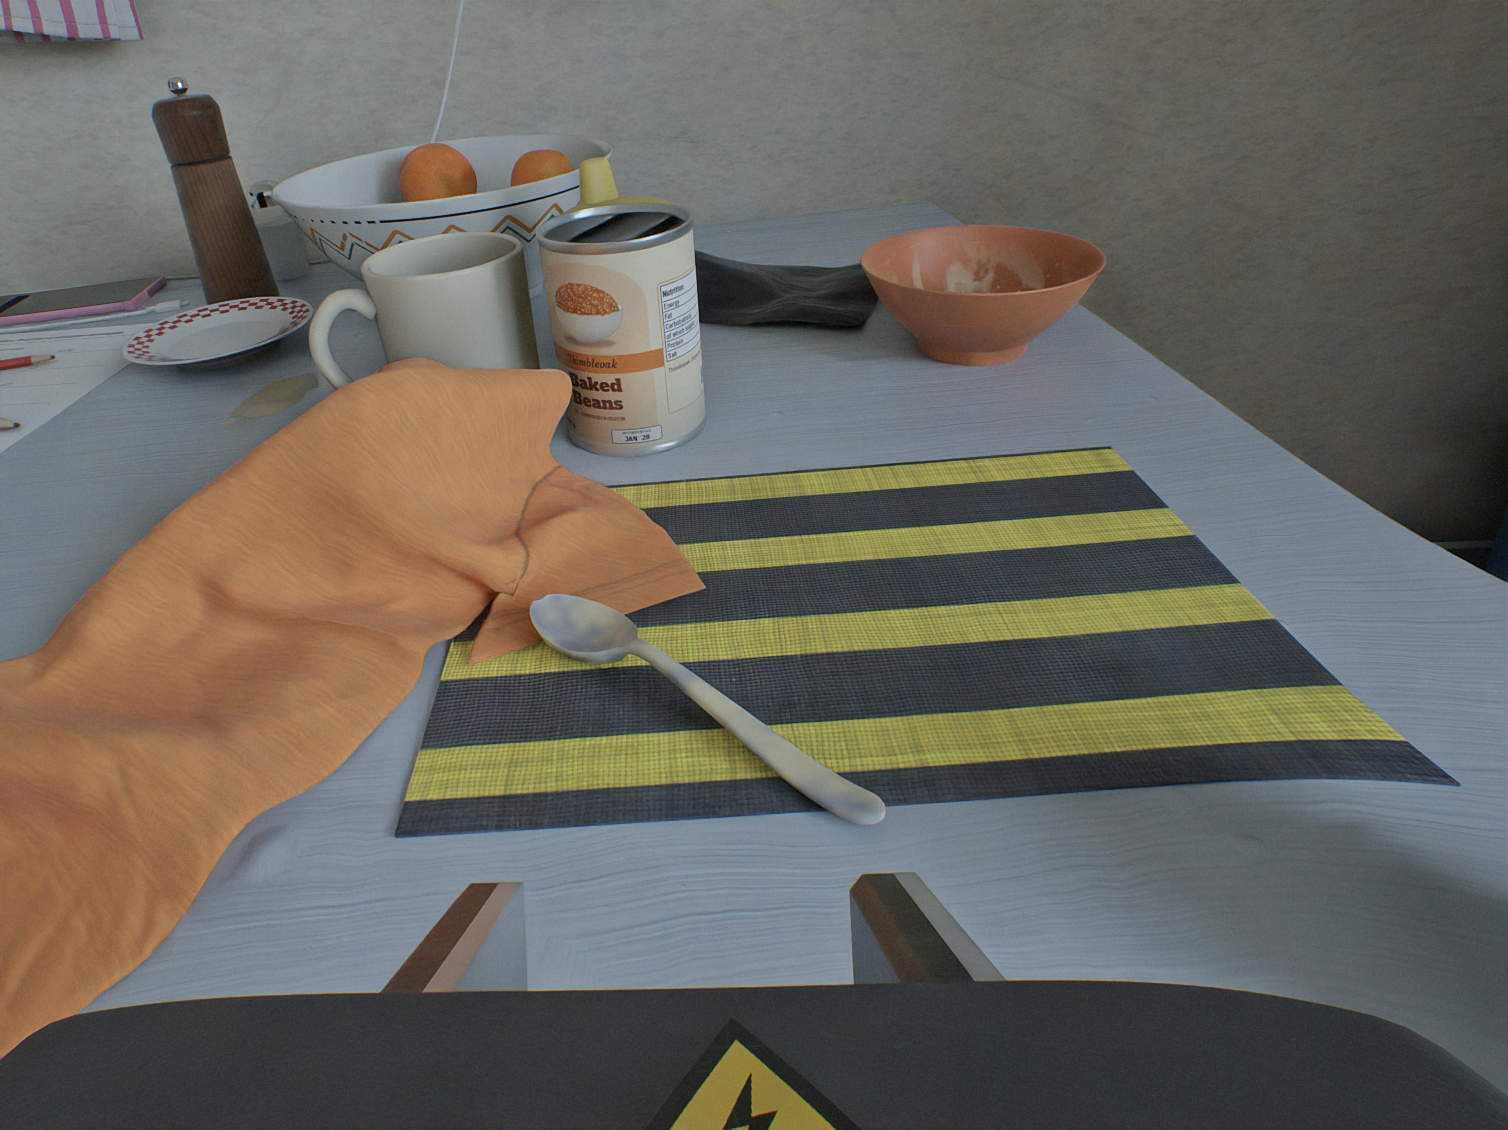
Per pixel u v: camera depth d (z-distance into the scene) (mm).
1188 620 301
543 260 418
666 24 866
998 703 277
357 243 587
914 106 911
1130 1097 50
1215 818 235
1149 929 211
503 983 107
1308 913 214
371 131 900
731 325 593
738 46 878
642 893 232
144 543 347
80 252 943
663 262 403
